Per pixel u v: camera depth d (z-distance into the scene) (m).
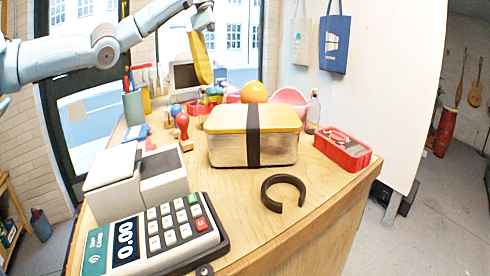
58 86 0.717
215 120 0.323
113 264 0.111
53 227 0.681
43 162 0.616
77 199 1.010
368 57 1.228
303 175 0.332
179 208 0.196
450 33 2.951
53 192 0.713
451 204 1.522
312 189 0.300
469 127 3.008
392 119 1.176
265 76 2.079
